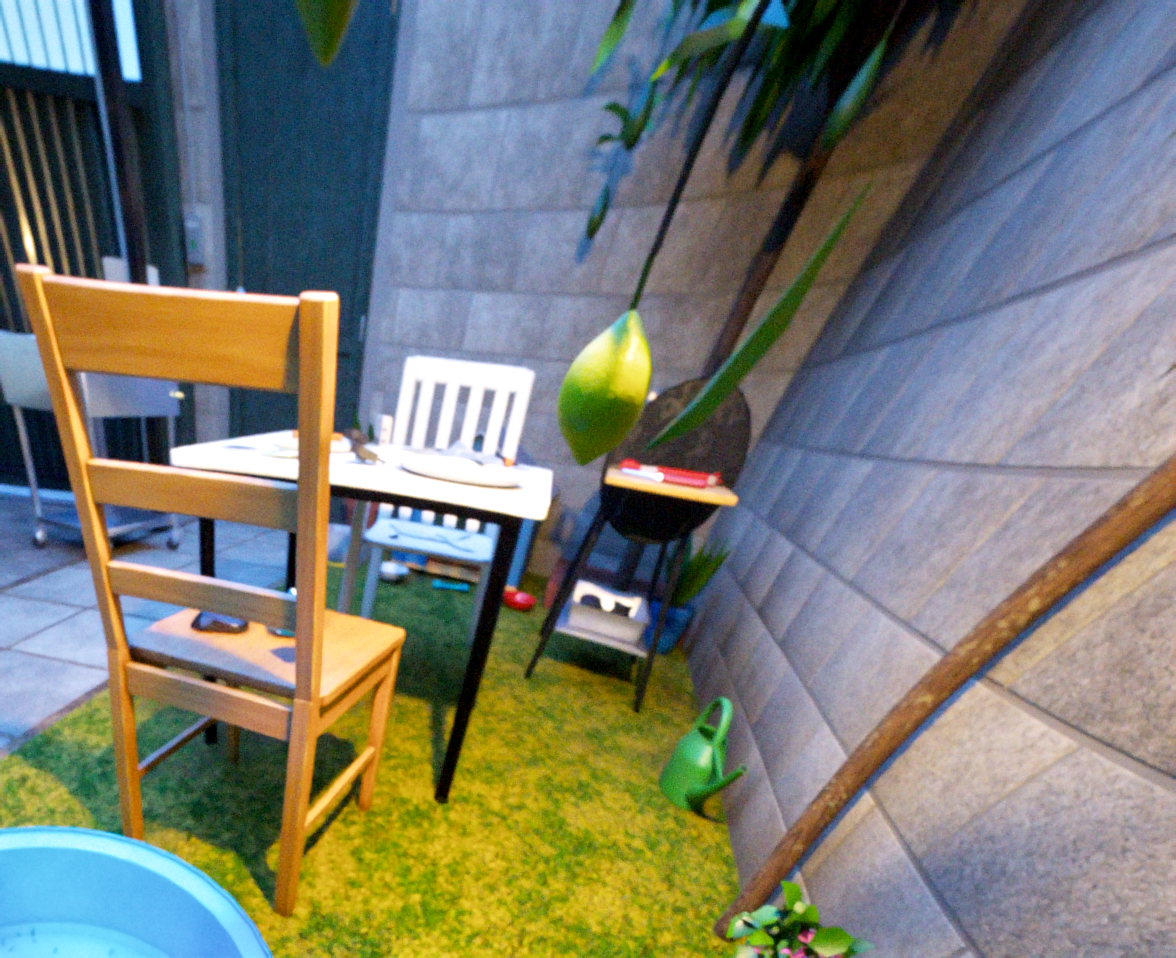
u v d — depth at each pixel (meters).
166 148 2.694
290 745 0.948
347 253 2.723
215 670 0.965
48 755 1.547
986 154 1.720
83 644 2.075
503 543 1.049
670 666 2.475
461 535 1.855
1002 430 1.070
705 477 1.465
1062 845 0.662
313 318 0.520
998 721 0.799
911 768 0.913
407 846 1.383
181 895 0.988
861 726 1.079
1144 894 0.586
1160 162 1.088
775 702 1.494
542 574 3.342
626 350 0.308
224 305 0.549
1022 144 1.555
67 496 4.132
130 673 1.015
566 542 3.169
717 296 2.391
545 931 1.231
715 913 1.321
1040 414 1.012
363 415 3.122
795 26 2.031
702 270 2.368
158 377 0.625
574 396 0.325
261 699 0.939
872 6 1.843
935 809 0.837
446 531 1.917
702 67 2.018
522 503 0.959
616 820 1.544
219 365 0.588
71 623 2.222
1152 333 0.908
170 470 0.707
